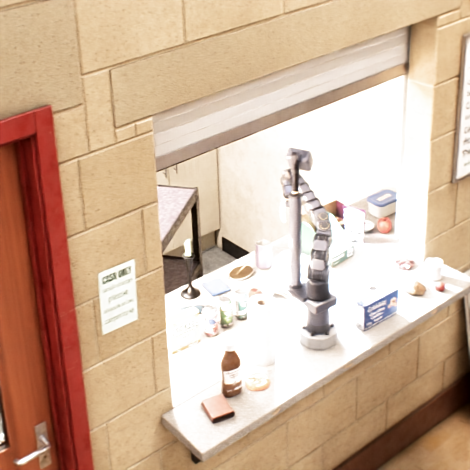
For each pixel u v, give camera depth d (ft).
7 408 9.325
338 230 13.509
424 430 14.368
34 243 8.833
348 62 11.560
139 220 9.377
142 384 10.095
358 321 11.664
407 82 12.546
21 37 7.903
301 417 12.235
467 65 12.301
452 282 12.550
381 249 13.519
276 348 11.457
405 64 12.308
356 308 11.631
